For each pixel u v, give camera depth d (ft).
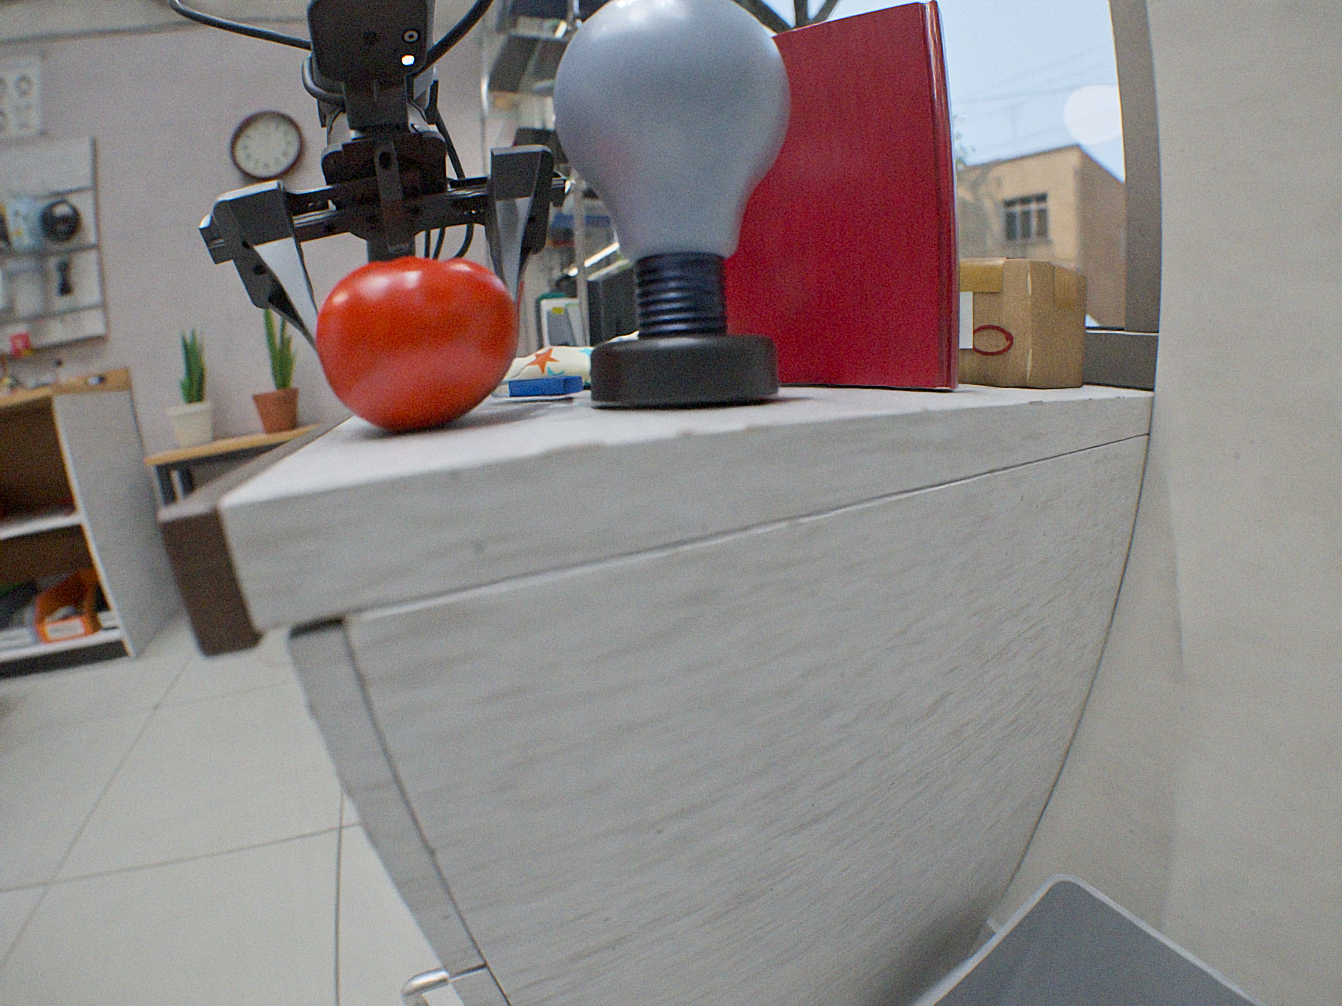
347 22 0.443
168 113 3.903
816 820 0.692
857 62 0.707
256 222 0.508
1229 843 0.881
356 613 0.349
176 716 3.243
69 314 3.891
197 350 4.688
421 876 0.422
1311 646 0.738
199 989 1.404
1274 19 0.534
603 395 0.623
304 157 4.876
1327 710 0.701
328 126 0.677
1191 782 0.991
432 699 0.388
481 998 0.496
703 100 0.468
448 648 0.385
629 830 0.523
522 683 0.422
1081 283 1.044
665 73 0.448
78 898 1.607
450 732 0.401
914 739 0.766
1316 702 0.724
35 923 1.398
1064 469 0.813
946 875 1.096
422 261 0.486
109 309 4.194
